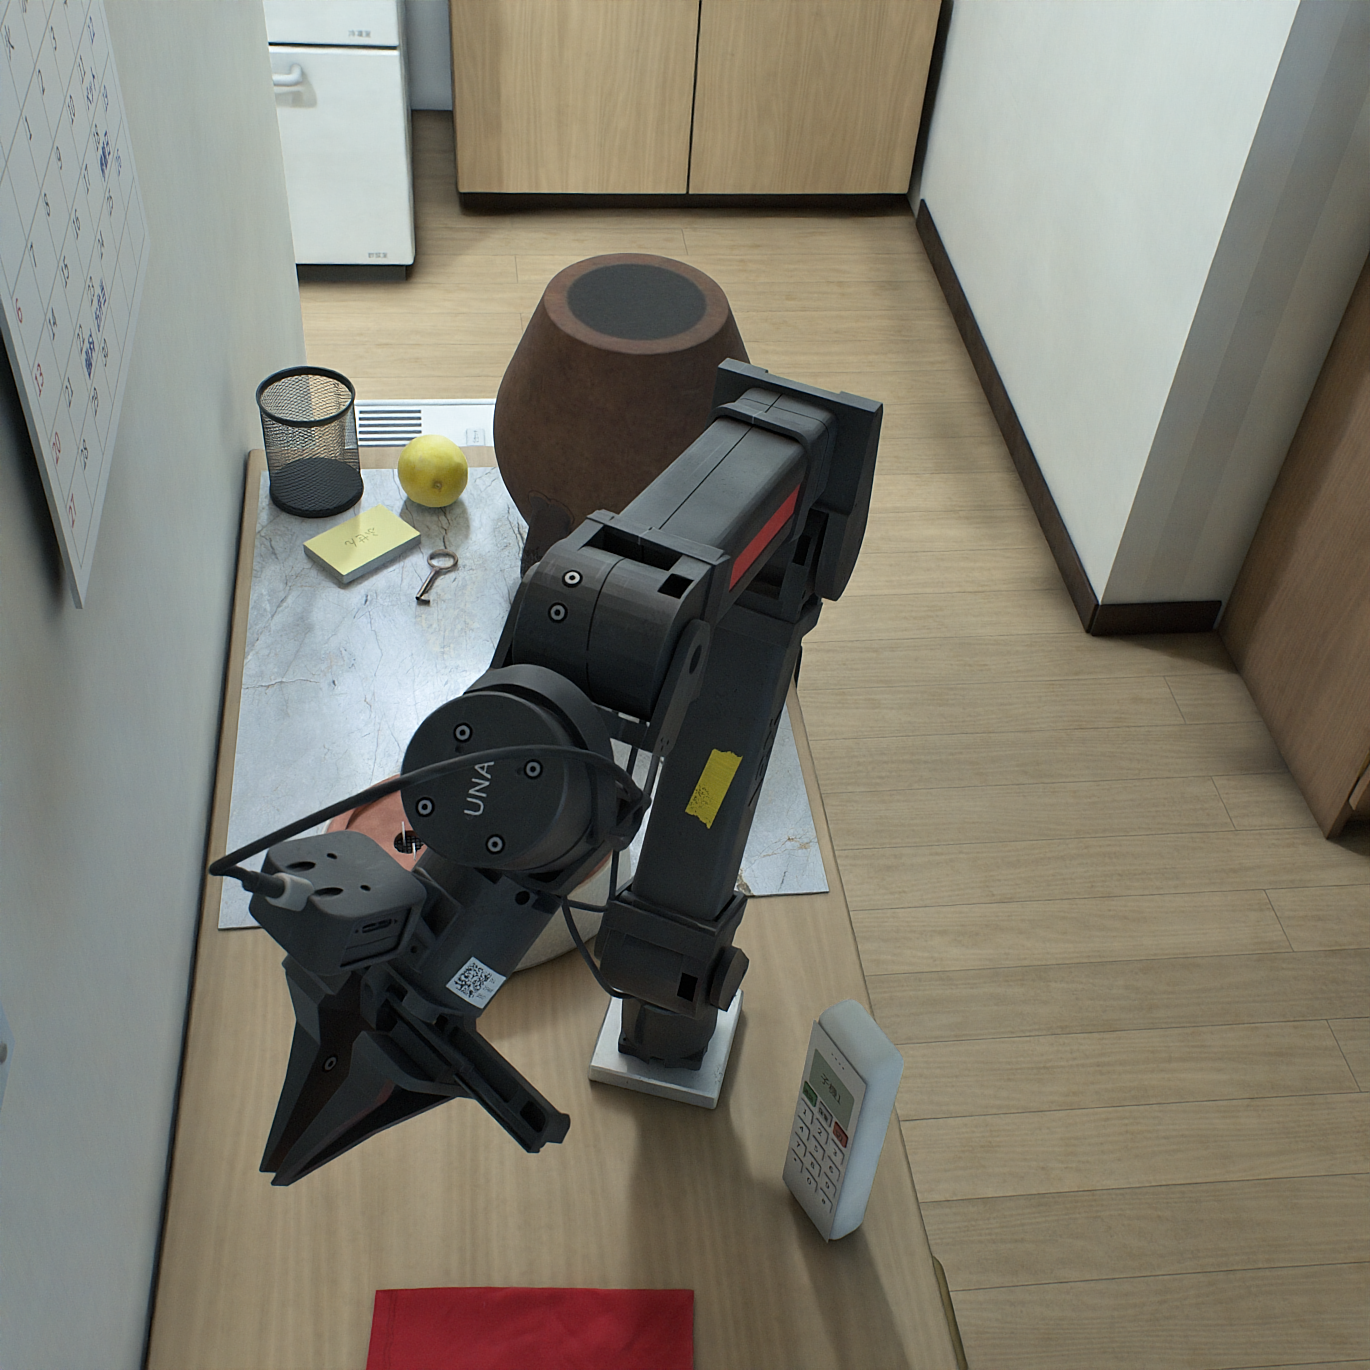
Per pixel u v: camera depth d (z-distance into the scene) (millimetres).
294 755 1243
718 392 864
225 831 1191
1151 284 2503
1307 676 2522
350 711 1279
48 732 760
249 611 1350
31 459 751
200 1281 961
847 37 3403
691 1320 953
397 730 1269
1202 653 2767
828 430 833
